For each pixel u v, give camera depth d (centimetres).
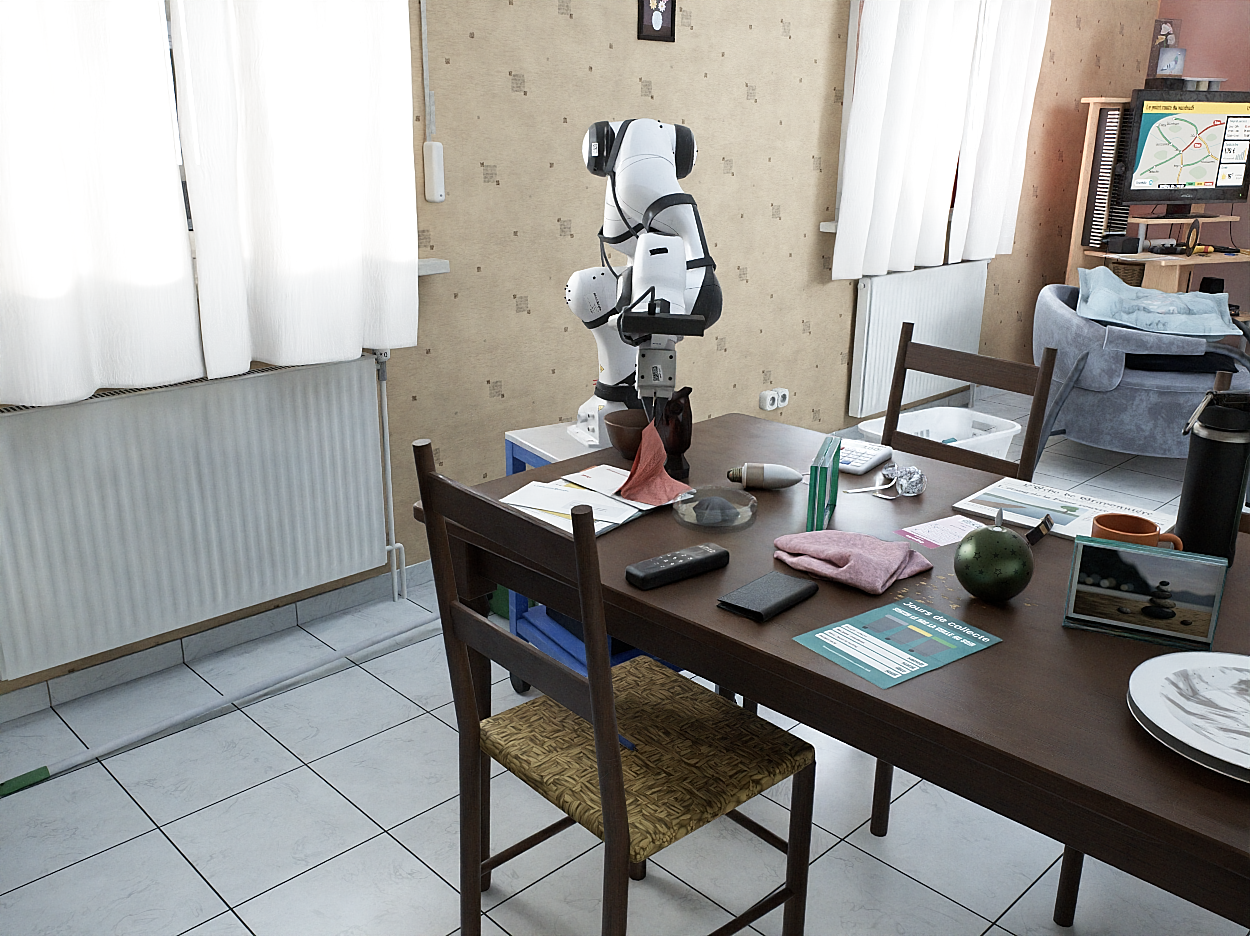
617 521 166.3
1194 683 116.4
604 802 135.9
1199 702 113.8
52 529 240.4
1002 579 137.0
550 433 245.9
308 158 255.0
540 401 345.1
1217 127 518.0
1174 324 402.4
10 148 209.1
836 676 122.1
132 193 227.7
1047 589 145.7
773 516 171.6
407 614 307.3
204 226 240.8
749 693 139.1
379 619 304.0
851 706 120.2
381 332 282.1
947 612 138.5
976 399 552.9
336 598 306.7
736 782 152.5
